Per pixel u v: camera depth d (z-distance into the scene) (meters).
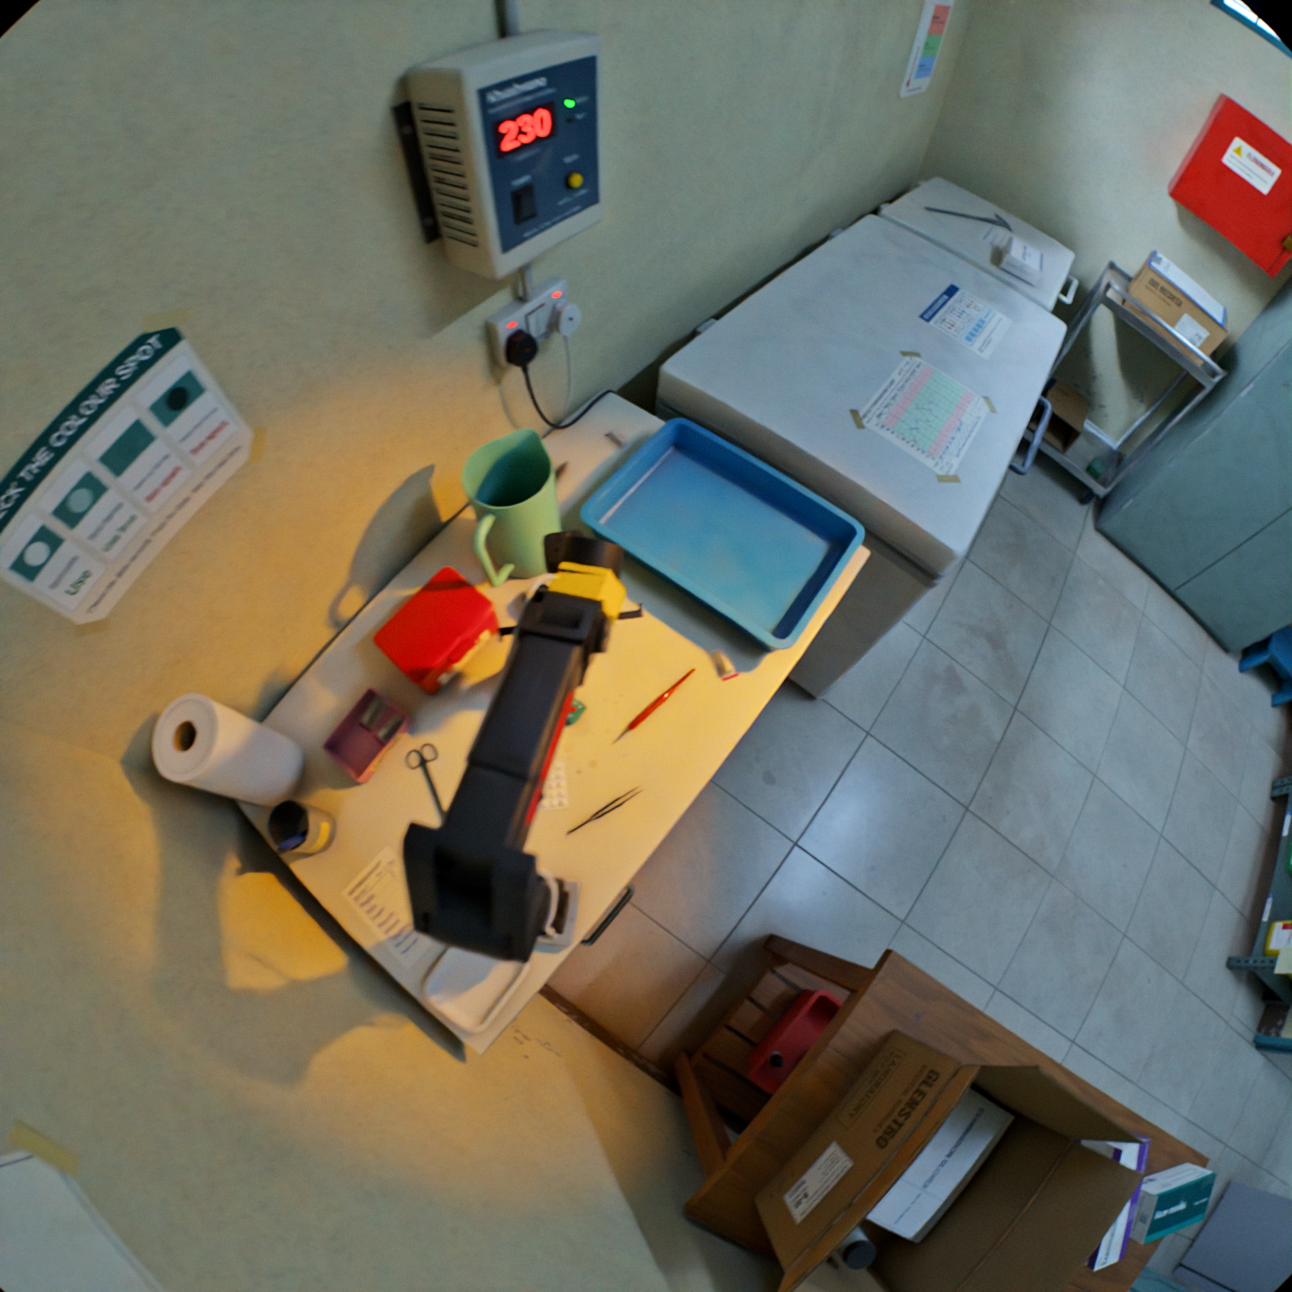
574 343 0.940
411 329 0.643
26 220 0.207
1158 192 1.101
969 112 1.338
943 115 1.410
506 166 0.464
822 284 1.152
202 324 0.413
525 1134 0.610
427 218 0.530
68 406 0.340
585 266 0.816
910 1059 0.613
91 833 0.444
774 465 1.037
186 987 0.396
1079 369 1.871
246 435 0.541
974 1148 0.570
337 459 0.686
